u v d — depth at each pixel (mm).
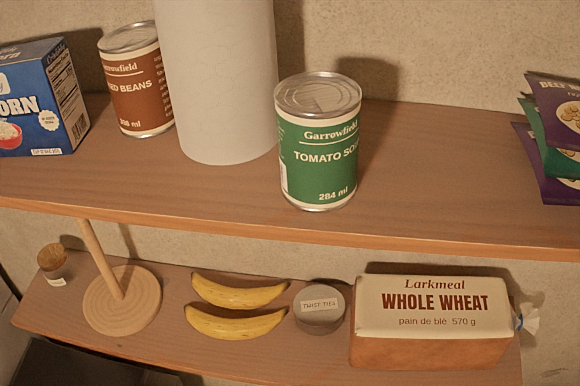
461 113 516
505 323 588
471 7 445
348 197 409
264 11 384
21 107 449
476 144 471
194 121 432
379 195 420
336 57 519
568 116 360
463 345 592
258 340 716
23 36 555
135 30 476
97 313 741
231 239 765
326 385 652
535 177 428
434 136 484
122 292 758
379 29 486
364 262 748
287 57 530
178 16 360
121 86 461
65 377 966
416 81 520
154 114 490
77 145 501
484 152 461
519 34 451
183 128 449
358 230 389
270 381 661
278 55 530
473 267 714
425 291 642
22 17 534
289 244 748
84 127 514
